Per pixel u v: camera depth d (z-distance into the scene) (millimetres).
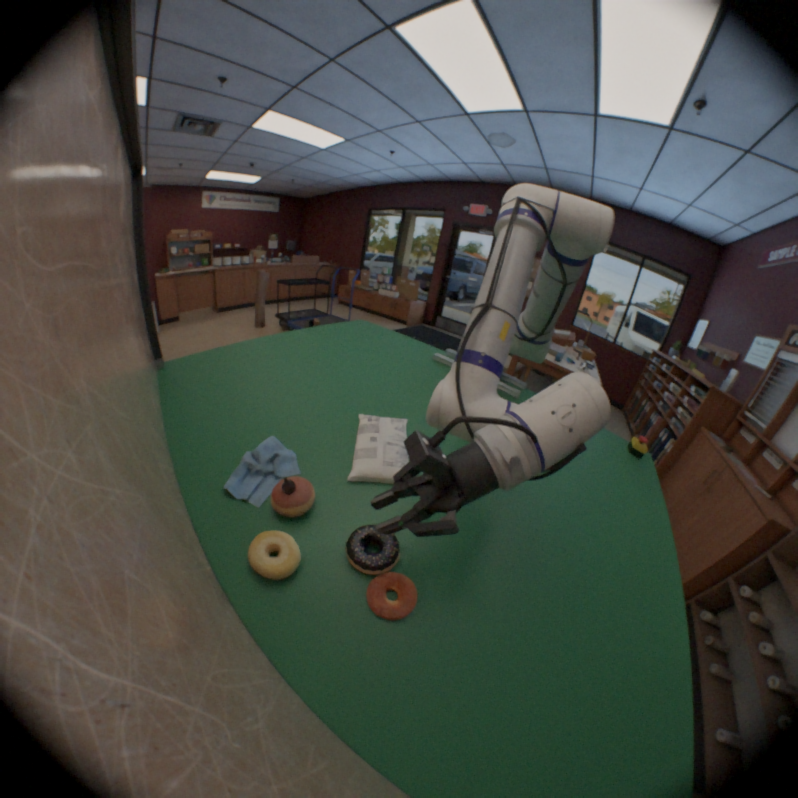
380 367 1057
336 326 1472
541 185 2639
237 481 431
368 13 485
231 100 1137
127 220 351
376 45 742
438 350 1376
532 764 102
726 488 759
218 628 148
